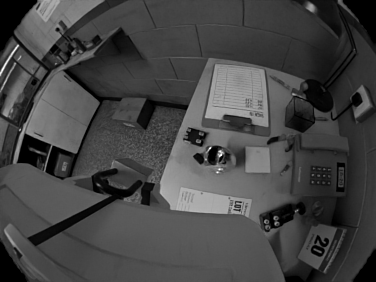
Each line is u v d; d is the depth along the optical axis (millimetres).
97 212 53
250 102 427
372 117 134
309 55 362
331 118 331
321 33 230
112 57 814
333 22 64
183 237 53
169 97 1229
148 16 452
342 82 279
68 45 534
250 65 483
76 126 1405
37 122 849
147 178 122
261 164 355
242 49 525
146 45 662
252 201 340
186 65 769
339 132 320
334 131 324
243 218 72
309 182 283
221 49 572
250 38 447
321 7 58
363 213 116
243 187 358
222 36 493
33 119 789
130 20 479
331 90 371
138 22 493
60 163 1295
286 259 250
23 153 850
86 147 1547
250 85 448
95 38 451
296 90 389
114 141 1447
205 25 458
